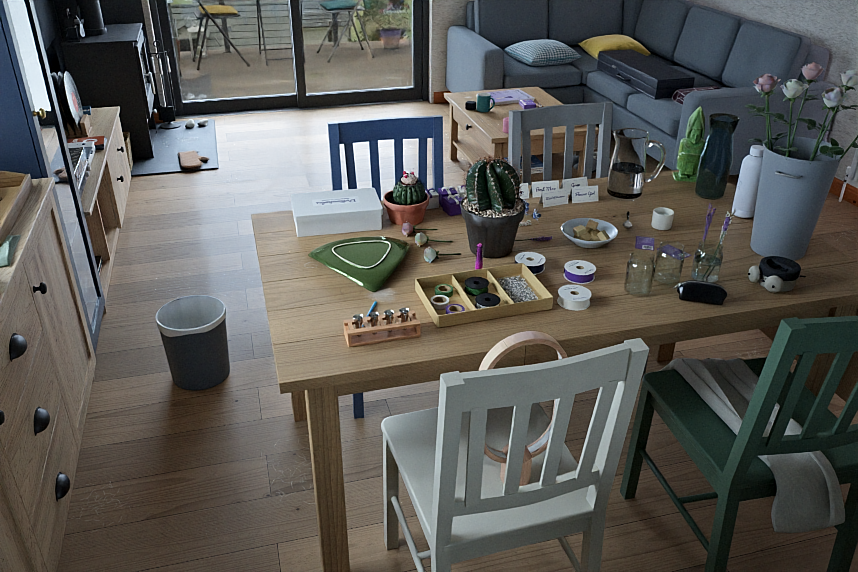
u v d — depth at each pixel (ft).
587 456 5.177
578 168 14.104
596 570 5.852
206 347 8.924
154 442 8.404
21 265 6.735
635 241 7.230
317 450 5.887
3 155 8.019
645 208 7.900
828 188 6.554
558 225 7.538
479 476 4.954
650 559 7.022
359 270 6.515
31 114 7.902
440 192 7.896
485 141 13.807
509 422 6.417
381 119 8.723
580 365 4.601
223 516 7.470
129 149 15.299
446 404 4.457
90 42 14.707
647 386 6.905
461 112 14.595
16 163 8.091
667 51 17.632
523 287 6.400
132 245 12.606
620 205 7.966
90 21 15.128
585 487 5.762
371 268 6.542
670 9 17.461
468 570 6.912
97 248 11.479
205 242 12.706
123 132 15.533
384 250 6.834
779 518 5.820
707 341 10.152
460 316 5.915
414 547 6.281
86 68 14.935
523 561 7.000
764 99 13.619
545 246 7.136
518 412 4.689
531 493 5.207
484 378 4.458
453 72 18.651
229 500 7.654
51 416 7.058
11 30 7.526
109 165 12.286
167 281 11.552
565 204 7.987
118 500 7.652
